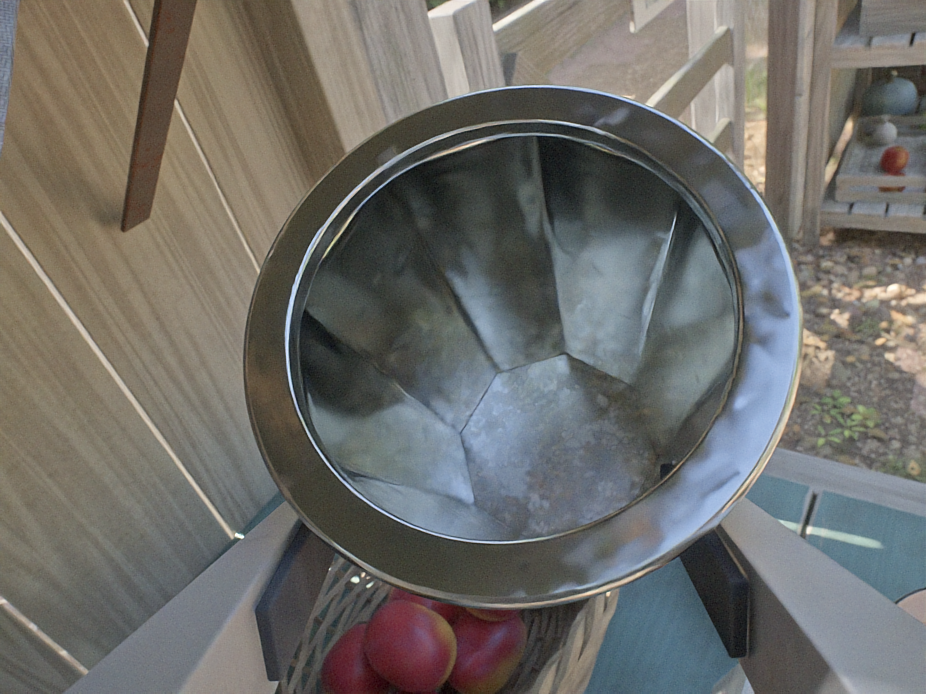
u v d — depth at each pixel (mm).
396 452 124
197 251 455
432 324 140
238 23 450
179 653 64
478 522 134
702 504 74
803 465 468
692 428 104
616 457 166
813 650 57
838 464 462
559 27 887
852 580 66
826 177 2408
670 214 103
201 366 473
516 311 154
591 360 173
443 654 334
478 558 77
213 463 495
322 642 413
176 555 482
